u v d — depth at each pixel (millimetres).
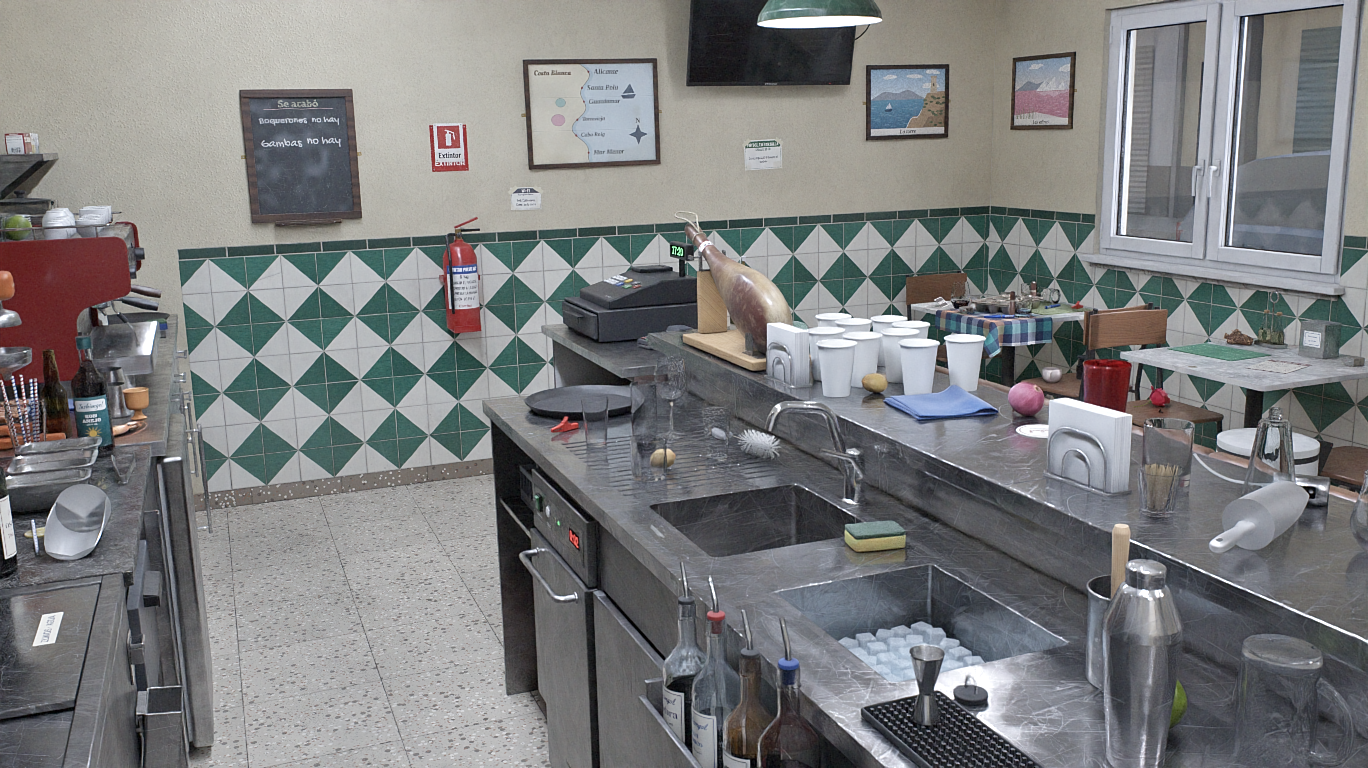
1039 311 5699
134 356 3521
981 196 6619
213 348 5267
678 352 3286
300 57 5184
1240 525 1626
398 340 5564
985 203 6637
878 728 1474
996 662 1658
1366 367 4292
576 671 2630
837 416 2469
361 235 5416
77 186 4954
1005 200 6522
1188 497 1877
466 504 5379
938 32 6332
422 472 5721
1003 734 1462
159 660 2584
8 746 1530
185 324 5207
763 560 2069
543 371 5855
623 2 5671
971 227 6631
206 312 5229
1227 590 1536
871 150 6310
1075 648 1696
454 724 3376
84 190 4967
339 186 5328
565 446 2848
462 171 5533
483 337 5713
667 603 2118
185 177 5101
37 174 4892
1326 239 4690
